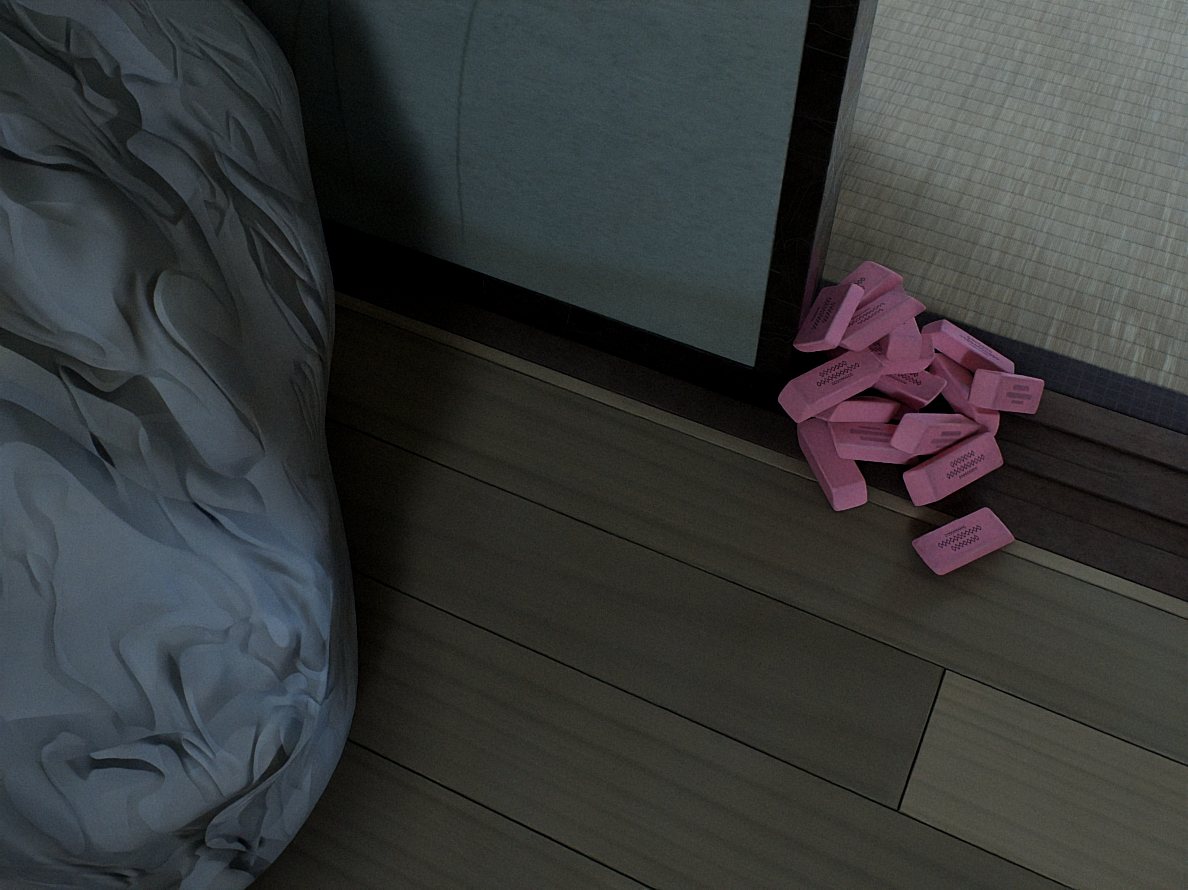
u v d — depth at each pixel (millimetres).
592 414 640
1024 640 553
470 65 561
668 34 498
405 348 671
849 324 599
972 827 499
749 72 494
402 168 636
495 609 565
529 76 549
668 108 526
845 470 602
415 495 607
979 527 580
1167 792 508
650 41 505
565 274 638
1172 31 863
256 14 601
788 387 591
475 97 574
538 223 619
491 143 592
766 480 612
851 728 527
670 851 493
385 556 584
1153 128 792
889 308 597
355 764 517
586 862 490
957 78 829
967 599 567
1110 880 485
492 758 519
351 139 638
